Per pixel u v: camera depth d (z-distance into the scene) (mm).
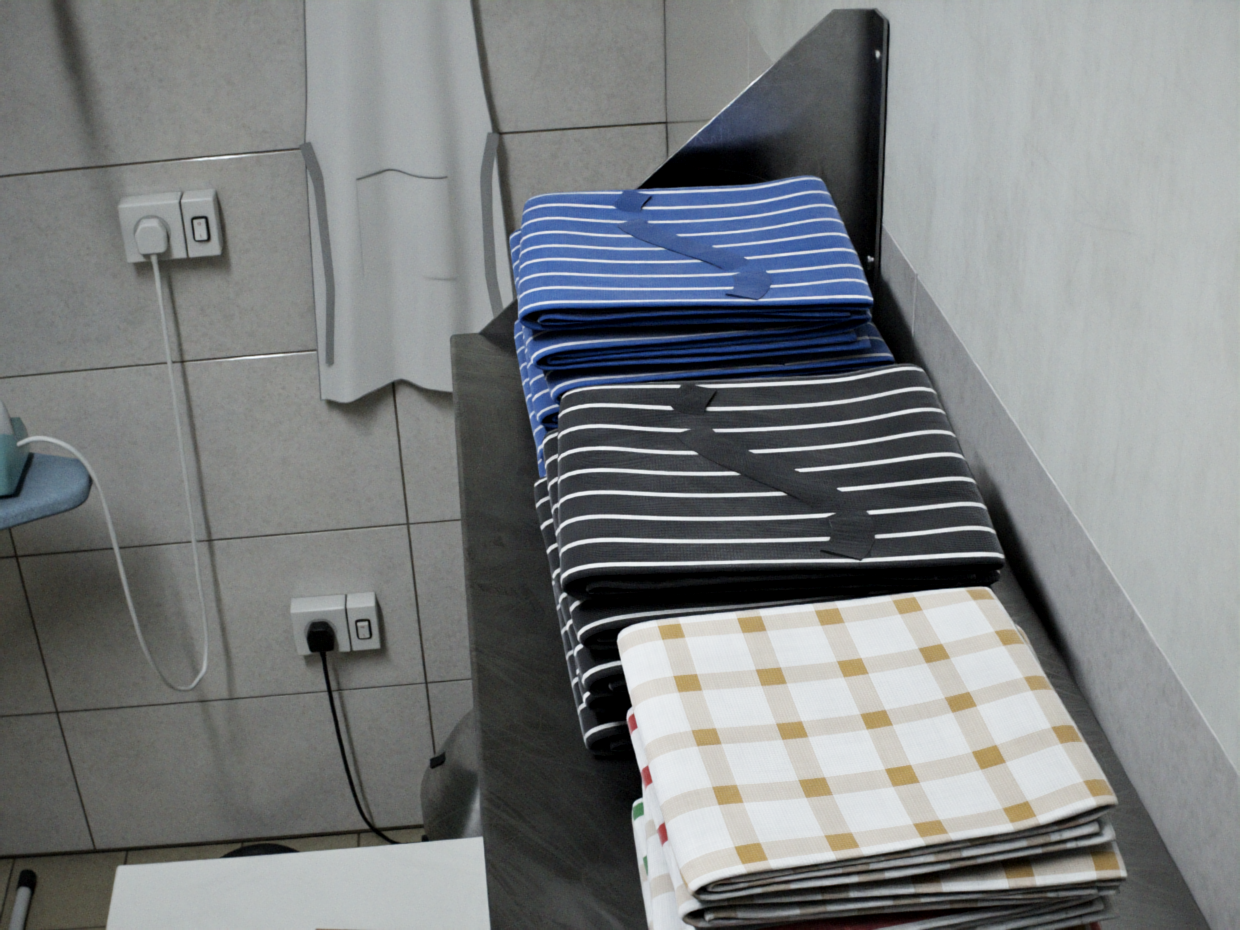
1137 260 715
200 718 2652
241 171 2213
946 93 973
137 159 2185
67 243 2229
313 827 2794
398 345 2354
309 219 2239
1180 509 692
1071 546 831
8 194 2182
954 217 982
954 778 608
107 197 2205
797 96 1125
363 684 2658
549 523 870
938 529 778
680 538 777
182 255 2221
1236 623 644
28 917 2630
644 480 825
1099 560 793
